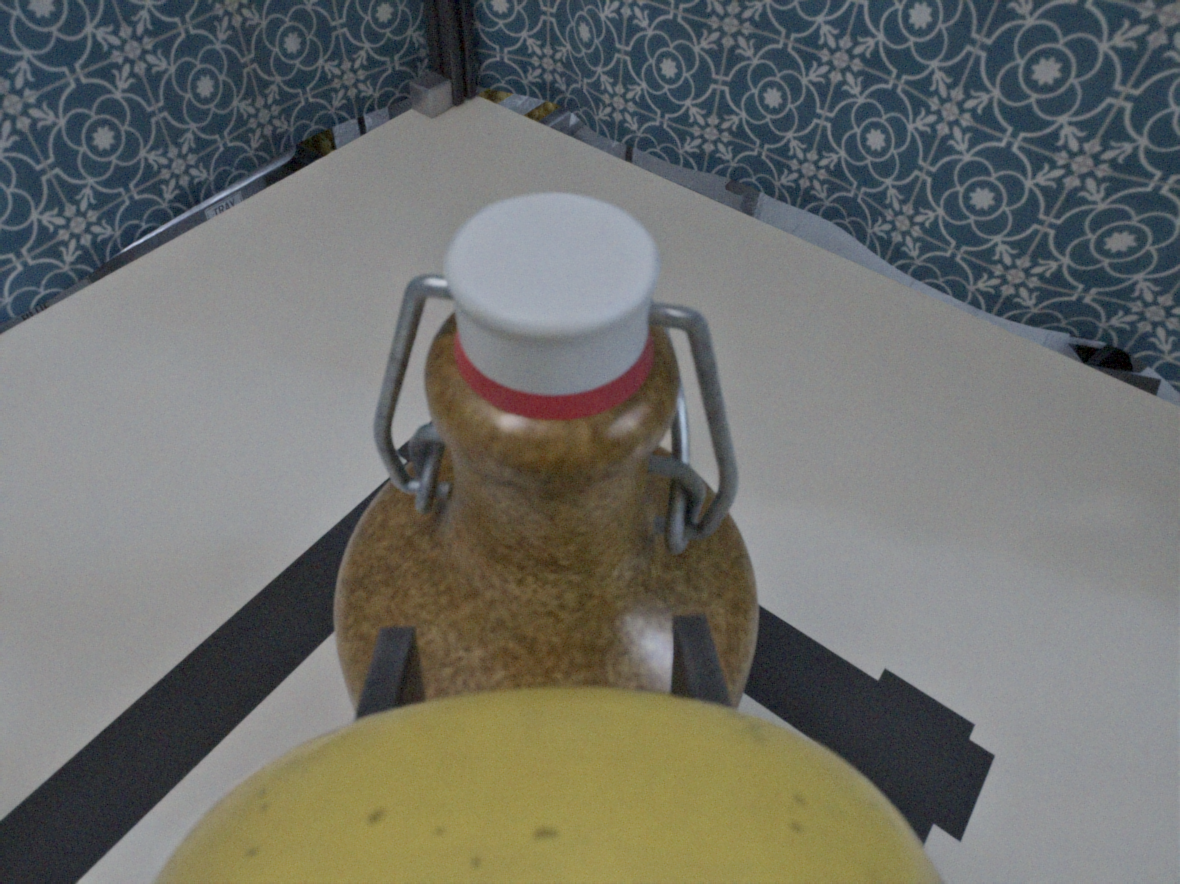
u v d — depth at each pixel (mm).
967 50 328
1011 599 288
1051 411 347
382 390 121
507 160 452
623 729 65
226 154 415
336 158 446
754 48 394
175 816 231
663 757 62
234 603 273
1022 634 279
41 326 353
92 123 348
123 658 260
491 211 100
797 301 386
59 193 348
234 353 348
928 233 382
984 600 287
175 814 231
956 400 349
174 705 251
